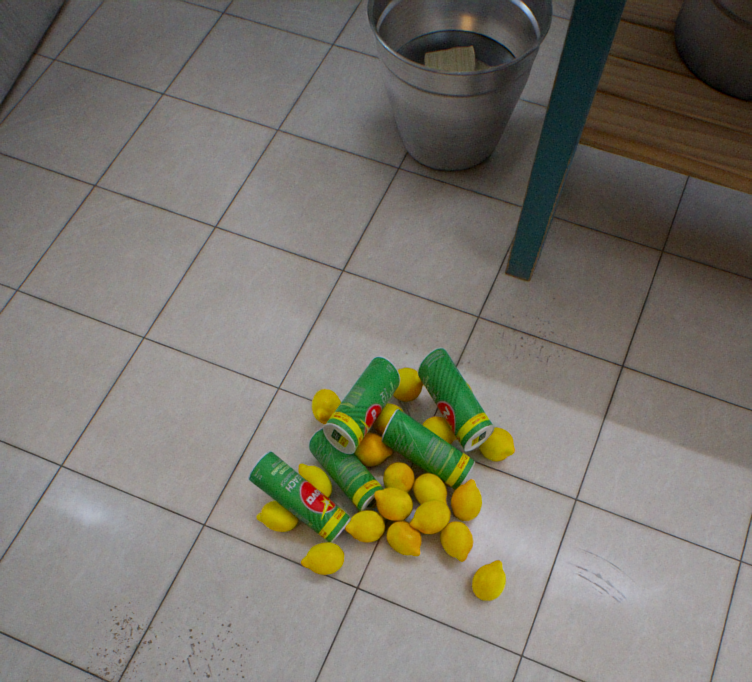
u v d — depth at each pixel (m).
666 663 0.598
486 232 0.767
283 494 0.545
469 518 0.608
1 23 0.799
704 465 0.665
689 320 0.724
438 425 0.614
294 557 0.633
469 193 0.787
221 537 0.641
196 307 0.733
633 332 0.719
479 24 0.748
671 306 0.731
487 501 0.652
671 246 0.759
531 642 0.605
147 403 0.692
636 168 0.800
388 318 0.727
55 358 0.711
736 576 0.625
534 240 0.670
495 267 0.750
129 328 0.724
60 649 0.604
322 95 0.844
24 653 0.603
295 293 0.739
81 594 0.622
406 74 0.649
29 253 0.760
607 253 0.756
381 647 0.604
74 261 0.755
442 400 0.584
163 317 0.729
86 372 0.705
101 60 0.868
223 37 0.881
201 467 0.666
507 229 0.768
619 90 0.569
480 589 0.572
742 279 0.743
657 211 0.777
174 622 0.613
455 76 0.629
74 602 0.619
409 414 0.686
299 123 0.827
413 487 0.618
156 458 0.670
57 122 0.830
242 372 0.704
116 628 0.610
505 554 0.634
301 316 0.728
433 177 0.796
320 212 0.778
